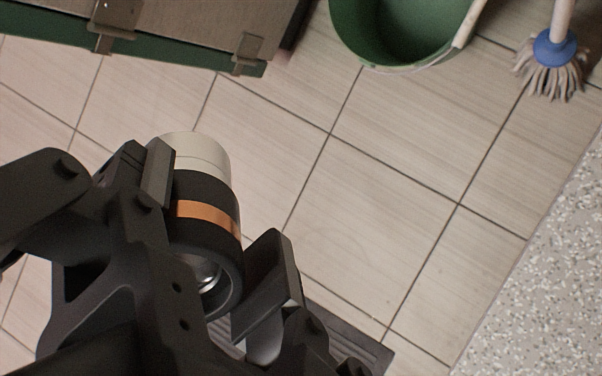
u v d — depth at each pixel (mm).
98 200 137
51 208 114
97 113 1698
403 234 1401
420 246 1388
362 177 1427
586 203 428
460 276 1361
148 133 1641
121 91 1662
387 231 1414
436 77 1345
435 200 1367
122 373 99
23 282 1848
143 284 114
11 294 1869
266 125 1509
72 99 1725
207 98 1567
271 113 1501
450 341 1381
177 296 115
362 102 1412
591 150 425
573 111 1250
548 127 1269
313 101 1457
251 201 1541
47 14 789
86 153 1723
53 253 133
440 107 1347
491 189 1321
